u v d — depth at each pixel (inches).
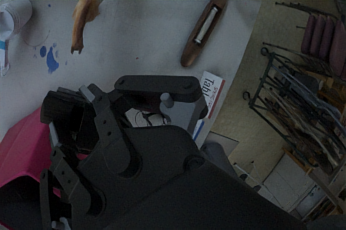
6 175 6.02
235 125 69.34
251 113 69.32
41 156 7.36
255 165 96.78
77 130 5.96
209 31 15.71
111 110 3.50
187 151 2.58
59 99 5.19
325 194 71.49
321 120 33.48
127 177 2.59
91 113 5.06
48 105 4.87
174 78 3.53
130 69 16.15
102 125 3.32
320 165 30.39
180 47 16.56
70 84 14.83
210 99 18.50
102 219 2.38
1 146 10.70
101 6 12.35
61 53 13.13
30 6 9.06
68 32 12.47
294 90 55.28
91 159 3.25
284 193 96.45
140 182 2.56
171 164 2.54
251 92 63.16
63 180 2.92
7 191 10.10
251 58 55.14
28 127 10.34
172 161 2.56
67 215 3.25
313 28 34.84
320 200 73.15
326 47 29.96
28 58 12.00
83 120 4.80
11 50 10.81
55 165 3.58
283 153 107.70
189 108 3.32
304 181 83.85
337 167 68.94
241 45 18.49
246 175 79.42
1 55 9.13
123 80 4.19
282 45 56.85
